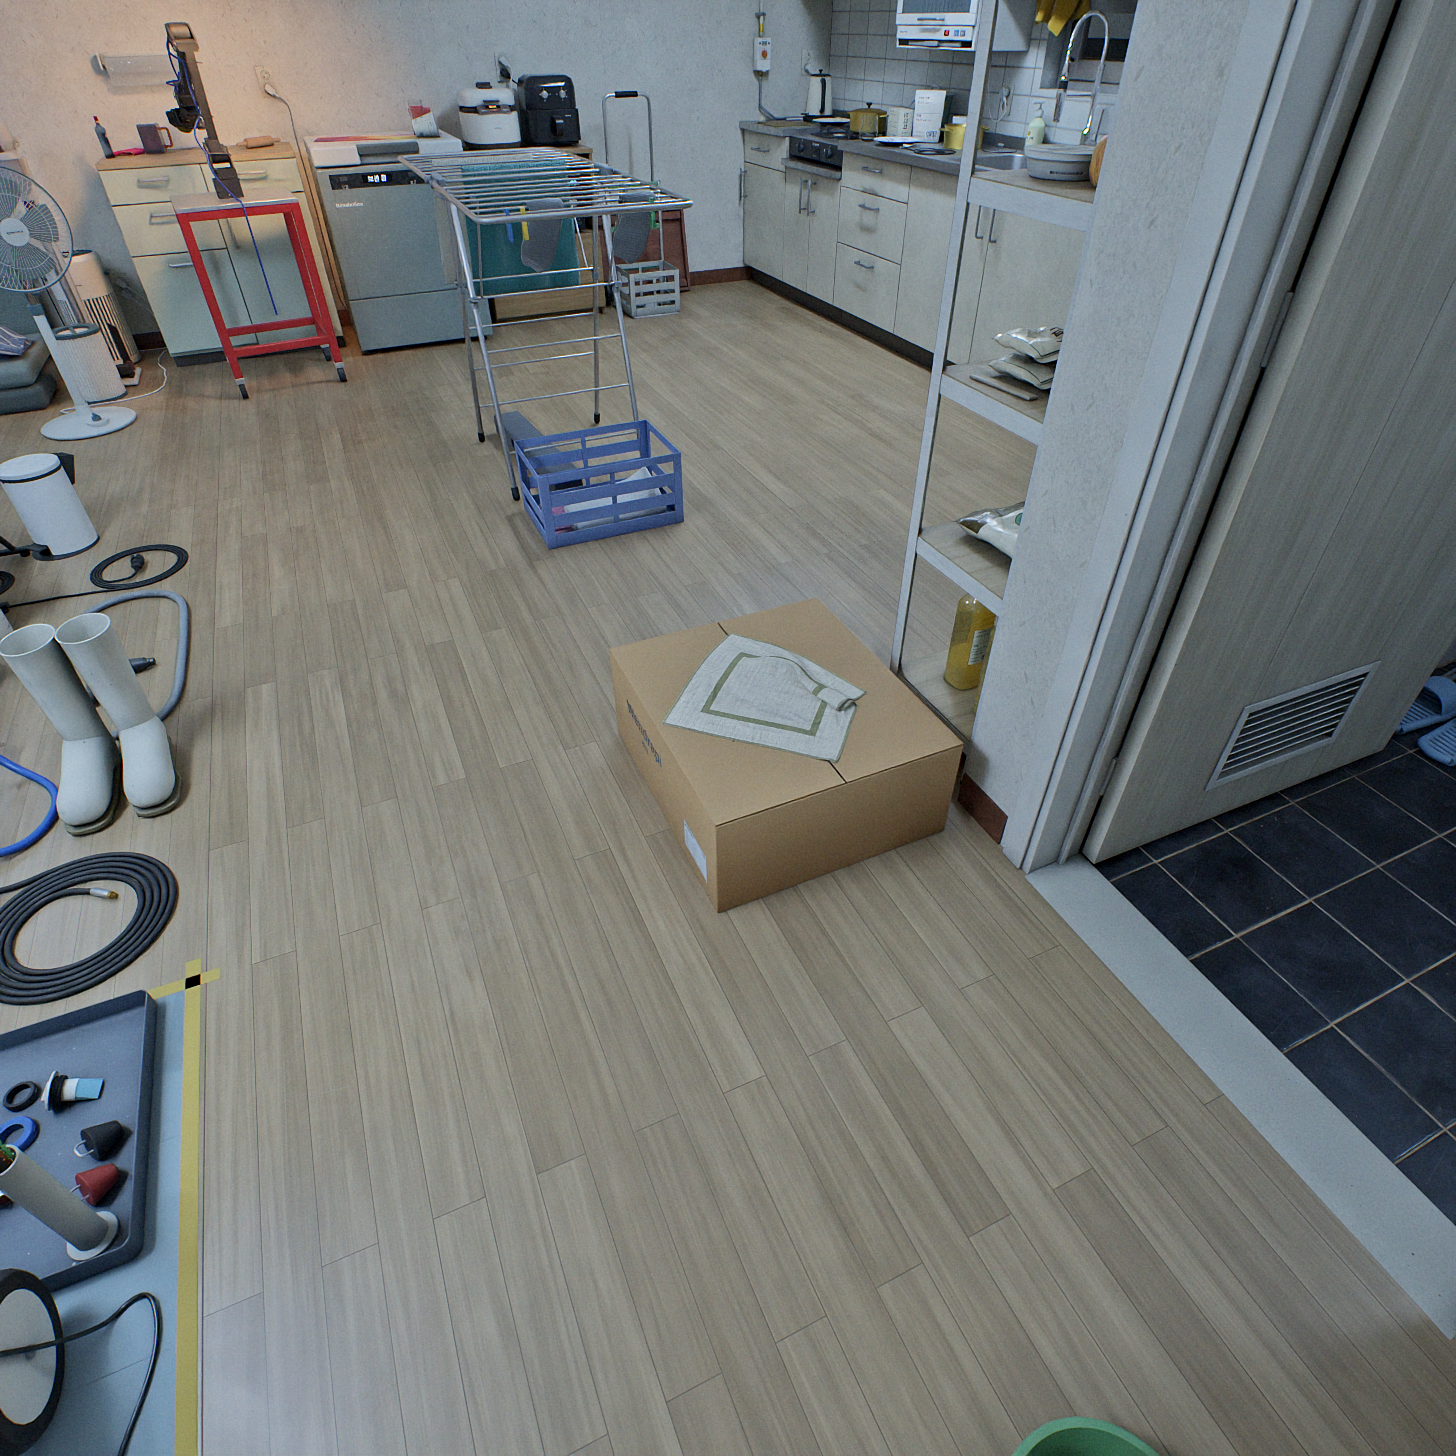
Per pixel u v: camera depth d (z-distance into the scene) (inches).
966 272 141.76
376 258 158.55
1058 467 52.09
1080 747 58.32
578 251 180.29
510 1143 50.49
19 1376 37.96
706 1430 40.07
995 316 138.45
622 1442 39.71
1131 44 41.47
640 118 185.07
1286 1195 48.04
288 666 87.58
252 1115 51.71
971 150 53.01
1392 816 70.95
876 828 65.51
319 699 83.34
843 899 64.47
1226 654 55.89
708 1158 49.83
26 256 123.26
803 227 183.18
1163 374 43.14
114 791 72.32
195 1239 46.32
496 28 165.75
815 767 61.82
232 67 153.25
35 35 140.54
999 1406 40.72
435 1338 42.90
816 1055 54.79
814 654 72.68
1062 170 51.34
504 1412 40.58
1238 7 35.43
